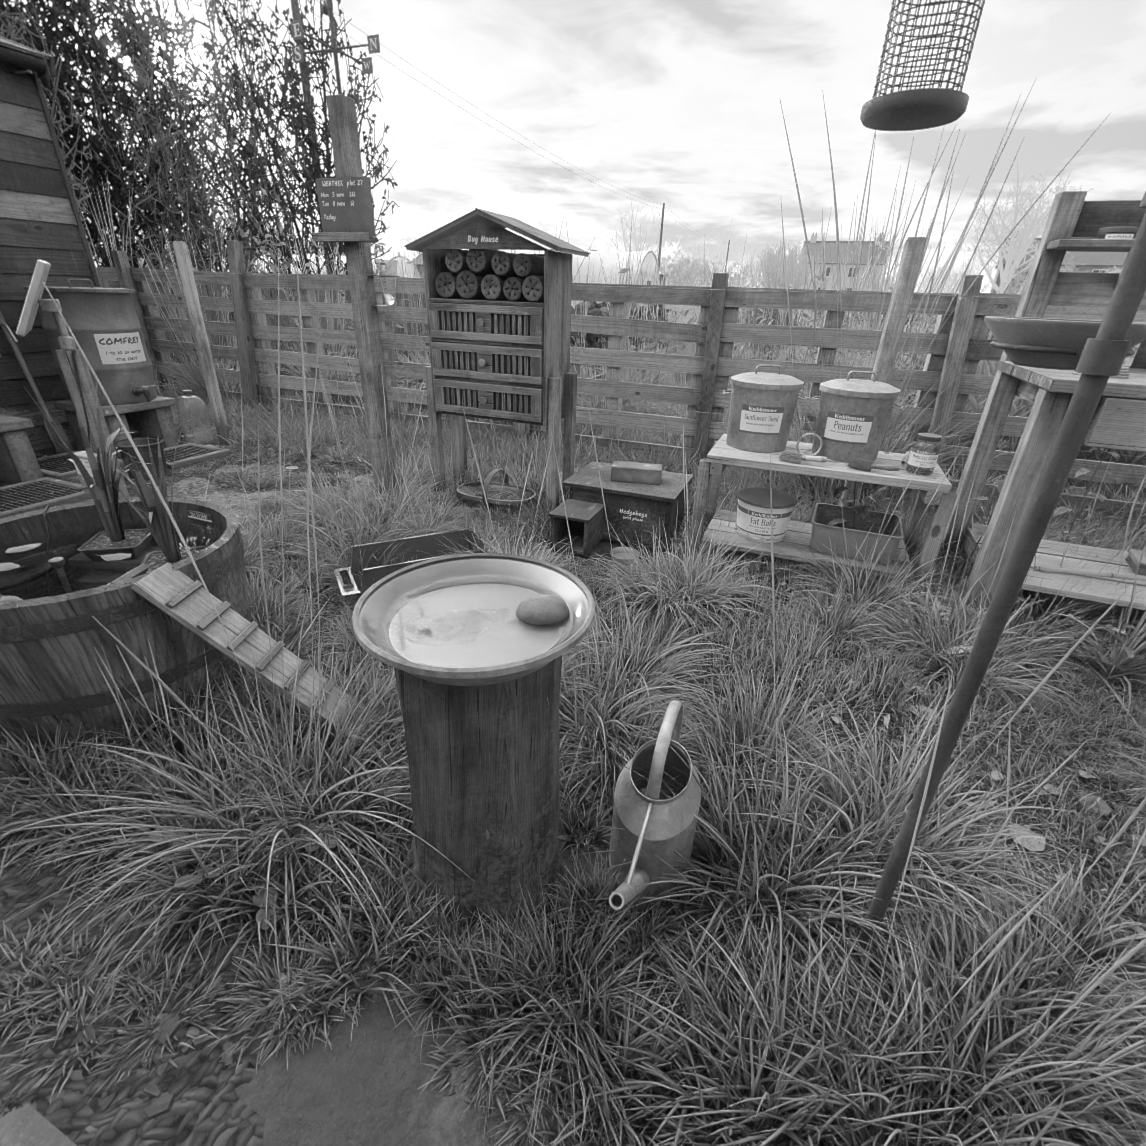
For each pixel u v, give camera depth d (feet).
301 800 3.675
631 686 5.113
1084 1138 2.350
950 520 7.423
